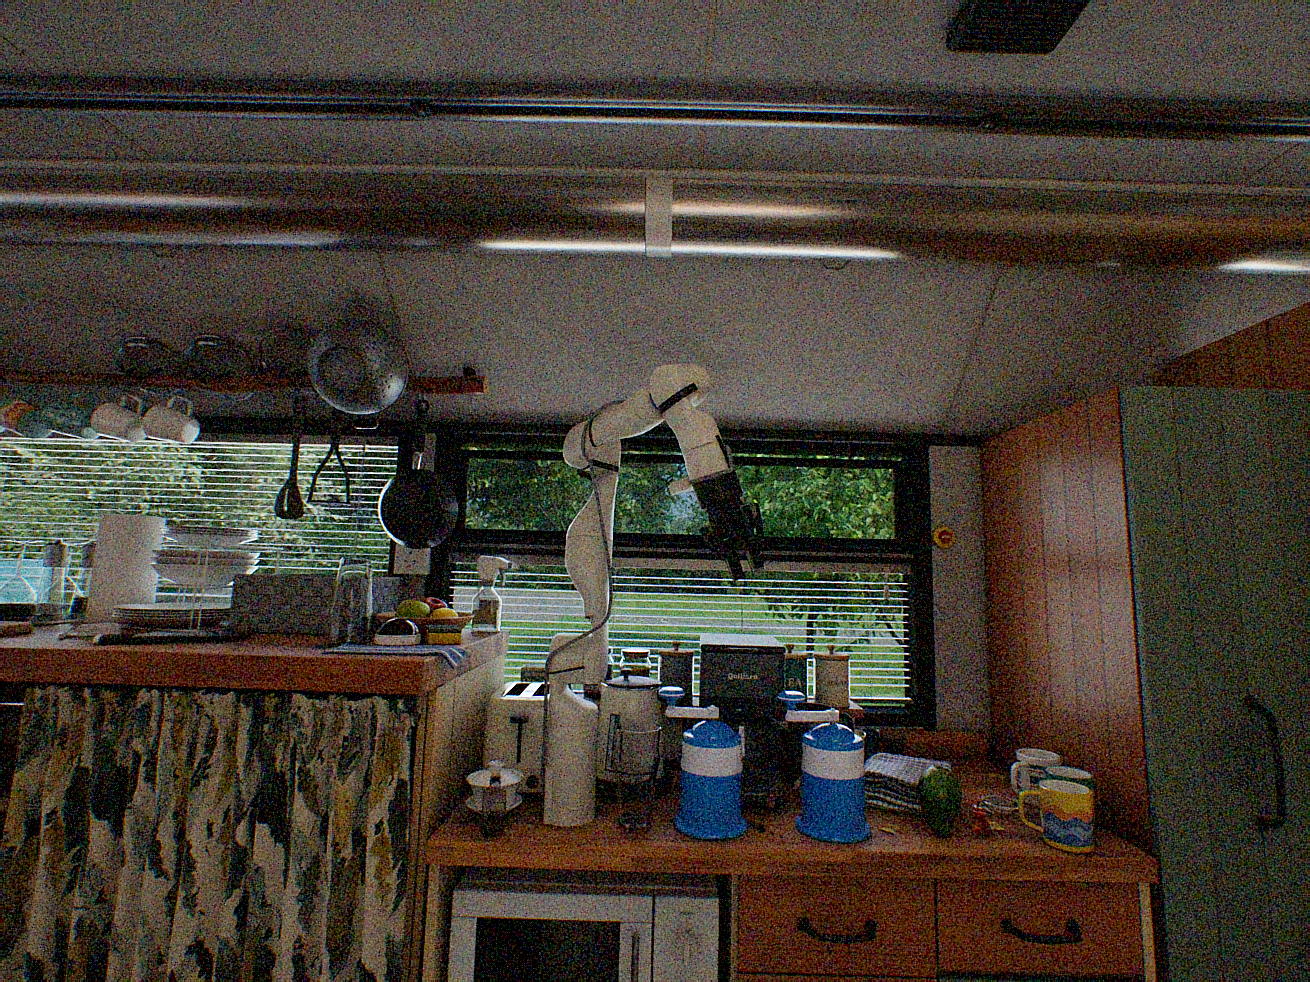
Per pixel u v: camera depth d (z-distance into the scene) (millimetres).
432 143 1123
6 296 1497
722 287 1451
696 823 1084
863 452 1732
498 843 1036
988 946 1032
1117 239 1210
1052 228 1201
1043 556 1405
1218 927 1038
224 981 1003
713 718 1151
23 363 1625
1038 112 985
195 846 1014
